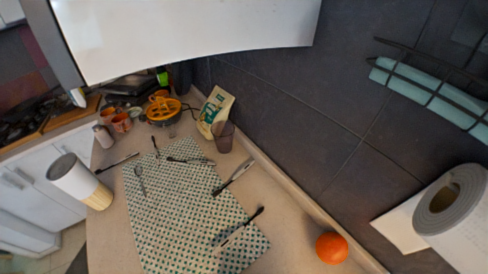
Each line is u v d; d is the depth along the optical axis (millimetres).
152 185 434
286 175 439
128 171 463
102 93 927
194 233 344
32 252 588
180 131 638
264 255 318
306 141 331
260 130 474
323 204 357
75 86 86
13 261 537
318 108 273
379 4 130
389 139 184
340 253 260
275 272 289
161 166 491
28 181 514
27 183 533
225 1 120
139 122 675
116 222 337
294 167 403
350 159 253
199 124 603
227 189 446
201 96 784
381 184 214
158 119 594
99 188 333
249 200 427
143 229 333
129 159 506
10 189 462
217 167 510
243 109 510
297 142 357
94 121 679
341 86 220
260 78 379
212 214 386
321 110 269
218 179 470
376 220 231
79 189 274
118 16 81
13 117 496
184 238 332
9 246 449
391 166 192
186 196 419
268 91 372
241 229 351
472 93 88
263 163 500
